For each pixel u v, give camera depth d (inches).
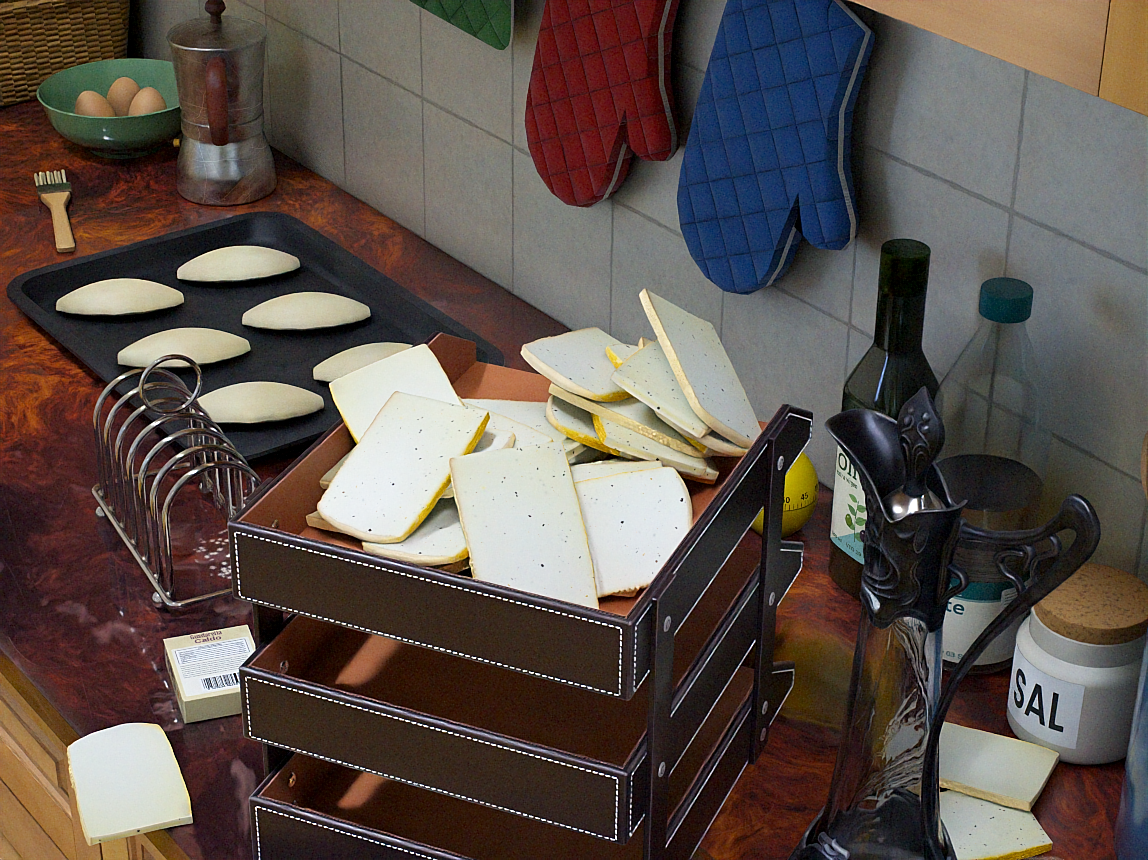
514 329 81.38
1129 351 59.62
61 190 90.83
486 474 51.03
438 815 56.98
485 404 58.89
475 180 83.75
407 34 84.69
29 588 66.27
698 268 74.09
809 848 51.47
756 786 58.52
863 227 66.86
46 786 66.92
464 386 60.46
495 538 50.61
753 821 57.28
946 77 62.23
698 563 51.16
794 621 65.21
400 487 52.08
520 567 50.49
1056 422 62.62
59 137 97.02
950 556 46.89
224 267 83.62
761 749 59.65
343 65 89.30
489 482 50.99
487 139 82.26
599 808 50.19
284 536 50.34
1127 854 55.16
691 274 74.50
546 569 50.57
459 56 82.18
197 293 83.53
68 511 70.08
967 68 61.47
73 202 90.94
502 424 54.53
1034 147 60.29
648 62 70.26
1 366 78.48
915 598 47.39
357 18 87.35
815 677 62.72
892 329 62.31
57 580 66.66
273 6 92.61
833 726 60.76
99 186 92.39
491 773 51.01
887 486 48.12
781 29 64.64
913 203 64.79
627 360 55.00
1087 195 59.24
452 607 49.24
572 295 80.67
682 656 56.52
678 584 50.03
